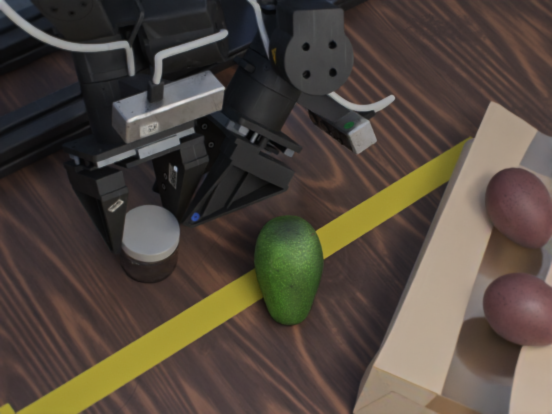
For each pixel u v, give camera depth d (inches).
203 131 39.32
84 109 41.32
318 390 37.08
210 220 37.12
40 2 31.94
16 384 35.85
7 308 37.54
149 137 35.27
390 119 45.06
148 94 32.10
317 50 34.08
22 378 36.01
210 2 33.82
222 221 40.89
